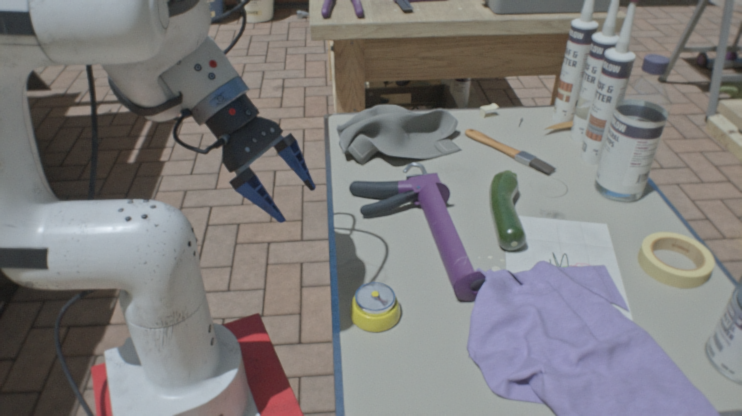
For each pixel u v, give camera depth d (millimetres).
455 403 675
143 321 526
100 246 480
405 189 977
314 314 1731
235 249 1979
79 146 2543
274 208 702
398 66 1354
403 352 736
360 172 1076
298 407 661
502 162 1102
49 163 2429
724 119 2556
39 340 1649
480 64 1367
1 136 458
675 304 800
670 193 2227
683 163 2403
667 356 724
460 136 1183
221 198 2217
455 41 1328
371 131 1117
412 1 1319
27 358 1596
